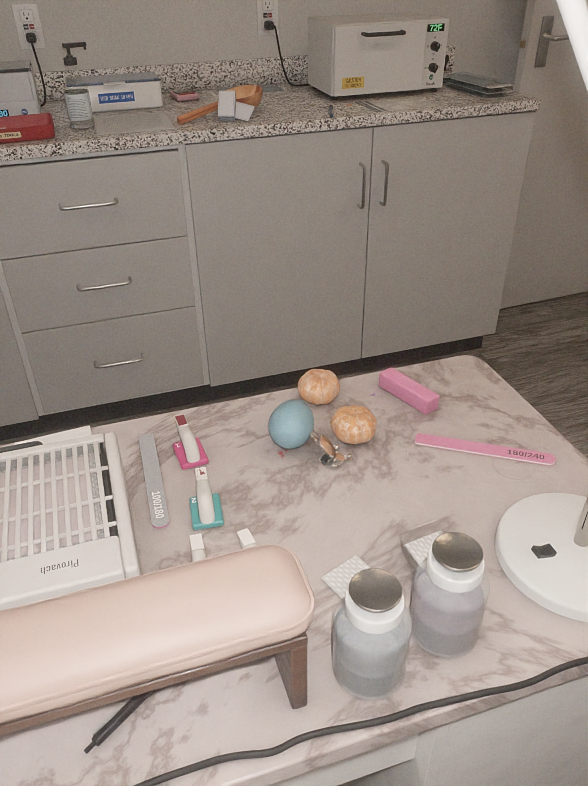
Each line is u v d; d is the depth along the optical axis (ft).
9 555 2.139
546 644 2.066
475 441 2.886
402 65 6.457
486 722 2.258
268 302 6.747
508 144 6.614
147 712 1.902
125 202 5.755
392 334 7.475
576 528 2.357
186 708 1.911
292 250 6.510
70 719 1.888
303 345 7.175
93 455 2.548
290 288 6.737
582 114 7.872
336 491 2.641
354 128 6.047
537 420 3.004
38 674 1.523
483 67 7.911
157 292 6.308
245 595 1.677
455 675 1.985
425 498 2.602
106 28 6.497
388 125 6.123
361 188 6.378
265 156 5.917
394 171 6.388
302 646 1.741
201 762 1.767
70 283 5.996
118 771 1.770
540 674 1.964
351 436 2.795
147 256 6.083
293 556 1.839
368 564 2.335
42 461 2.441
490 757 2.436
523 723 2.360
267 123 5.763
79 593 1.711
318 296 6.894
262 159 5.924
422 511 2.544
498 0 7.534
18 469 2.406
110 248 5.935
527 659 2.025
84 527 2.236
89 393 6.677
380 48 6.304
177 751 1.811
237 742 1.829
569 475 2.700
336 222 6.493
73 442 2.524
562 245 8.877
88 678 1.538
